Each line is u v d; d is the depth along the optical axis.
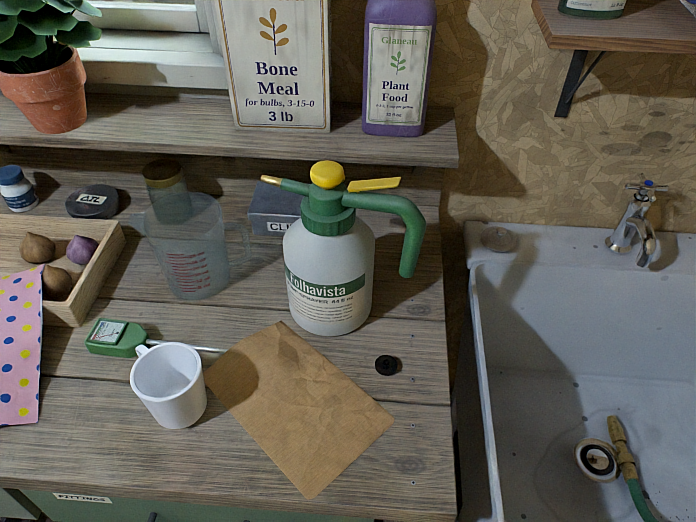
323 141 0.810
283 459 0.667
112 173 1.019
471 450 0.895
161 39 0.887
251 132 0.826
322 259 0.698
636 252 0.992
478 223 1.045
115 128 0.830
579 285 0.991
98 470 0.657
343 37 0.823
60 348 0.783
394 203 0.655
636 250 0.996
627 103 0.864
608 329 1.063
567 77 0.836
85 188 1.007
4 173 0.958
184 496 0.649
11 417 0.688
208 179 1.011
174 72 0.837
